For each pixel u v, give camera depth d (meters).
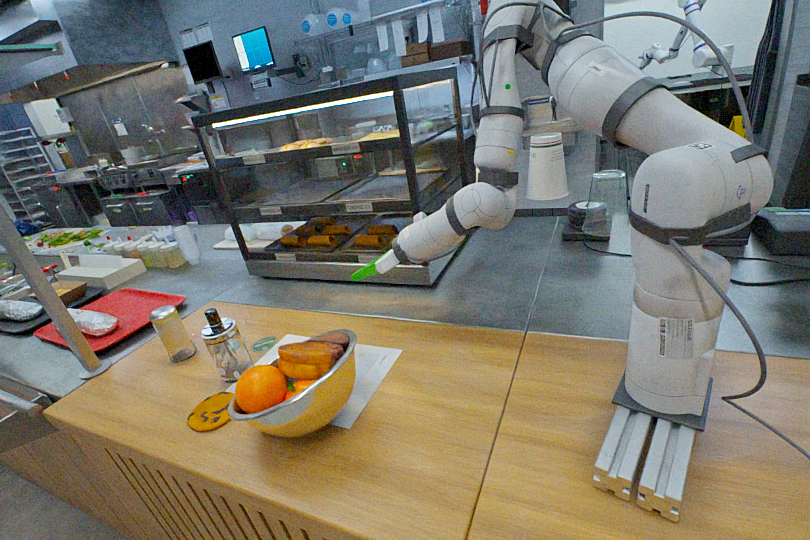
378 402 0.683
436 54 3.174
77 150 5.976
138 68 4.809
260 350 0.891
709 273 0.414
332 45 3.854
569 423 0.577
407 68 3.268
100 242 2.103
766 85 2.623
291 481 0.568
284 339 0.916
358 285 1.105
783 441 0.496
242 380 0.612
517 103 0.634
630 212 0.455
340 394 0.583
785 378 0.581
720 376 0.606
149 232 2.110
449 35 3.405
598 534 0.438
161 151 5.516
